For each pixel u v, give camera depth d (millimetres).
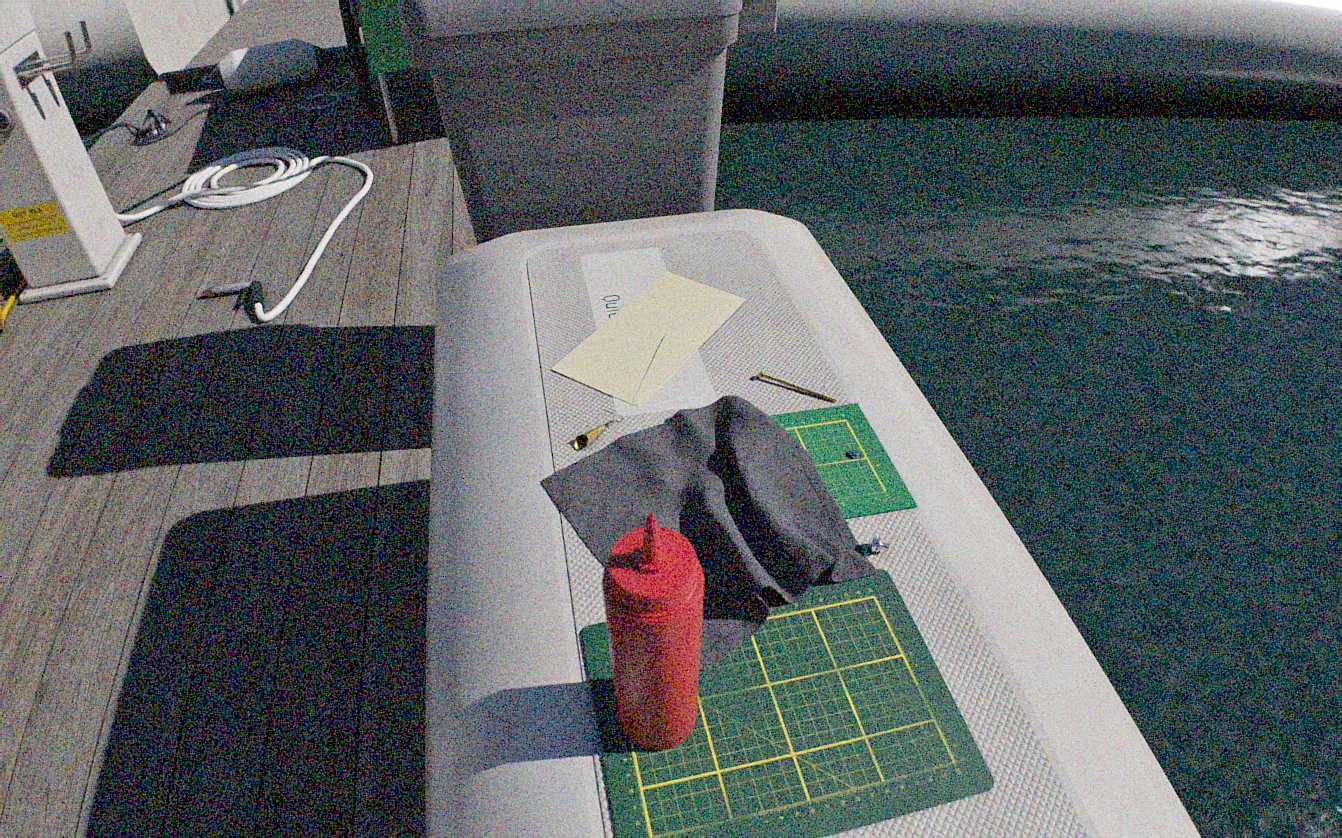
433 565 654
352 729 1114
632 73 1043
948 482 645
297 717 1126
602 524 605
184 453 1549
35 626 1232
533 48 979
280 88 3226
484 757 492
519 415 709
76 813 1000
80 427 1613
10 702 1123
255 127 2888
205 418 1627
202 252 2166
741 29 1053
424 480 1485
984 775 453
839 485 631
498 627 549
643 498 624
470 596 590
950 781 451
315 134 2798
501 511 628
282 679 1173
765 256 903
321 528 1399
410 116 2893
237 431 1595
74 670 1173
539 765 472
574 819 445
